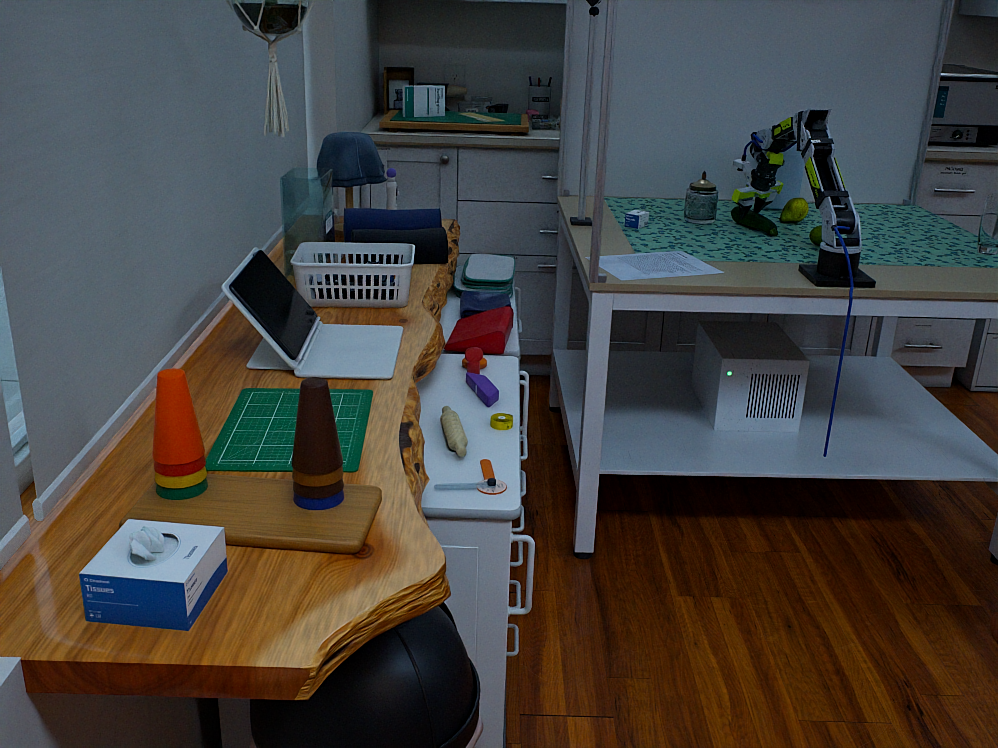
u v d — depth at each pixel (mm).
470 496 1530
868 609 2417
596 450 2476
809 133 2469
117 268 1459
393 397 1654
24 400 1178
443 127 3371
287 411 1583
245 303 1682
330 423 1239
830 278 2341
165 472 1263
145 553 1066
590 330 2359
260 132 2324
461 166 3423
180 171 1739
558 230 3273
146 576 1039
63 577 1138
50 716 1078
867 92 3145
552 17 3836
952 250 2694
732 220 2965
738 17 3057
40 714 1054
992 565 2620
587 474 2500
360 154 2598
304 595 1118
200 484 1290
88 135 1341
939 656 2253
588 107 2751
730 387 2750
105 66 1392
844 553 2655
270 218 2455
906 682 2164
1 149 1105
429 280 2305
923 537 2745
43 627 1050
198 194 1849
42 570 1150
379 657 1239
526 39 3866
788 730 2013
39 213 1203
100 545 1203
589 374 2400
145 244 1574
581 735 1983
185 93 1754
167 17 1647
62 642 1028
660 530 2740
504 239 3516
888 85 3138
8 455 1142
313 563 1179
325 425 1233
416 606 1153
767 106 3157
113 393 1458
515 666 2177
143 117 1548
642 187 3247
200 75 1840
